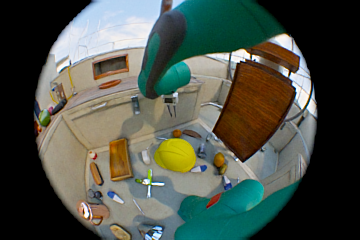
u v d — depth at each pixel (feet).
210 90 3.641
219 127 1.837
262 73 0.670
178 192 1.107
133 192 0.985
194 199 0.777
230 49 0.210
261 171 1.131
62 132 0.554
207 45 0.207
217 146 2.000
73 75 1.085
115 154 1.524
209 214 0.238
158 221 0.594
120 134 1.748
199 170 1.406
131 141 1.953
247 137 1.182
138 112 1.607
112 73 2.001
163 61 0.296
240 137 1.336
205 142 2.112
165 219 0.644
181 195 1.059
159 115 2.030
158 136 2.191
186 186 1.208
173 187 1.186
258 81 0.787
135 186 1.094
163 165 1.452
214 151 1.874
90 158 1.225
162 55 0.265
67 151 0.573
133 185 1.100
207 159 1.698
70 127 0.832
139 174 1.315
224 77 4.362
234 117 1.410
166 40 0.202
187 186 1.208
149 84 0.529
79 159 0.882
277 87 0.503
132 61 2.173
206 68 3.588
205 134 2.354
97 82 1.848
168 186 1.196
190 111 2.521
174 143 1.407
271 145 1.776
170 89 0.774
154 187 1.150
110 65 2.216
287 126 1.059
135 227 0.382
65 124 0.690
